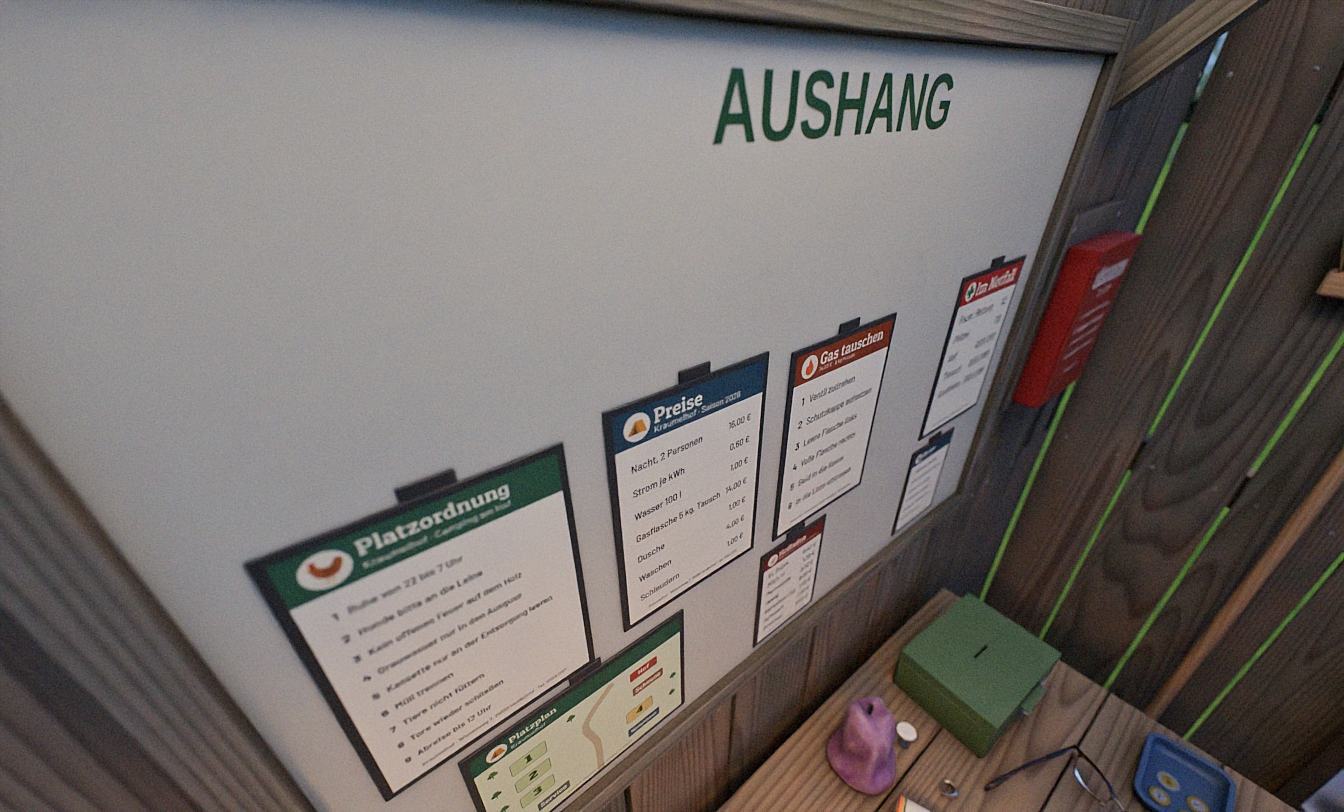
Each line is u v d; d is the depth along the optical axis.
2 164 0.161
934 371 0.658
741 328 0.397
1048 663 0.832
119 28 0.165
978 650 0.850
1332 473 0.895
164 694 0.237
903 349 0.581
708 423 0.413
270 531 0.247
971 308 0.643
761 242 0.374
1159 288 1.027
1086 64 0.579
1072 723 0.838
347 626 0.288
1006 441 1.060
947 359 0.661
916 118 0.429
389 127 0.215
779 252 0.390
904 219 0.478
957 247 0.564
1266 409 0.971
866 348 0.523
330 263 0.221
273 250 0.208
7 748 0.232
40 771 0.243
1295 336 0.915
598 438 0.350
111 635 0.216
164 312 0.196
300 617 0.270
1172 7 0.705
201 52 0.177
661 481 0.405
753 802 0.743
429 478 0.283
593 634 0.432
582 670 0.438
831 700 0.866
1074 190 0.672
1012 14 0.436
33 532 0.189
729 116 0.315
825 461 0.564
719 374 0.398
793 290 0.418
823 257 0.426
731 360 0.405
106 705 0.224
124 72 0.169
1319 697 1.049
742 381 0.419
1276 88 0.844
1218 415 1.024
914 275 0.530
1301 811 1.019
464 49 0.221
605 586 0.417
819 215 0.402
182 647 0.237
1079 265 0.781
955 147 0.483
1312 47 0.805
